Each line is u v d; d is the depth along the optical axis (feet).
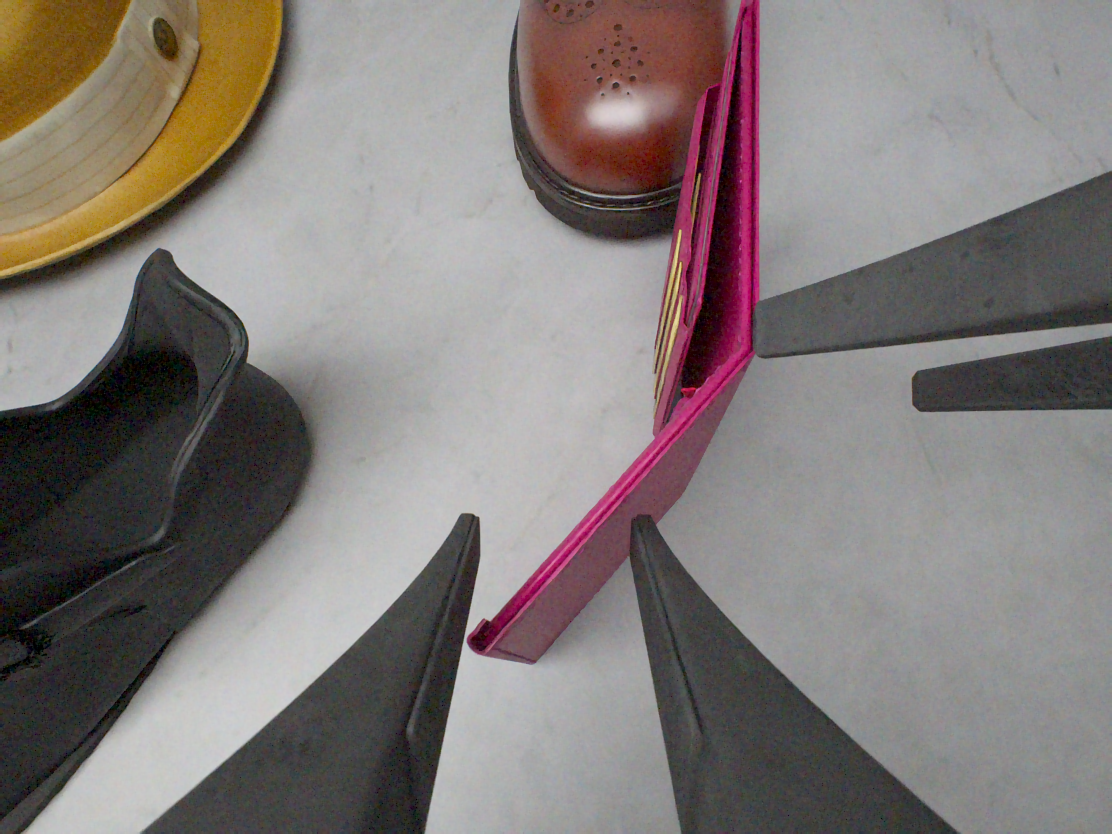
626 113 0.875
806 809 0.252
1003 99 1.111
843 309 0.448
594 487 0.937
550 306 1.027
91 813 0.836
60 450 0.856
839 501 0.918
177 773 0.846
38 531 0.912
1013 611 0.865
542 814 0.815
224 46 1.207
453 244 1.067
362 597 0.904
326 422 0.983
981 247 0.380
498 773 0.831
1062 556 0.884
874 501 0.916
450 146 1.126
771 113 1.121
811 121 1.113
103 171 1.096
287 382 1.005
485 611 0.891
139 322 0.755
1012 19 1.161
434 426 0.974
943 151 1.084
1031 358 0.622
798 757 0.279
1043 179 1.061
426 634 0.370
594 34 0.895
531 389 0.986
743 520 0.915
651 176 0.918
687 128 0.893
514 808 0.819
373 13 1.224
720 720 0.302
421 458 0.960
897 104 1.116
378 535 0.929
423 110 1.152
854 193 1.067
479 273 1.049
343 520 0.937
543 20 0.948
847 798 0.258
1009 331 0.384
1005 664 0.846
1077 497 0.906
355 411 0.986
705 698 0.318
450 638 0.397
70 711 0.790
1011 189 1.057
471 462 0.955
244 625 0.898
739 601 0.882
